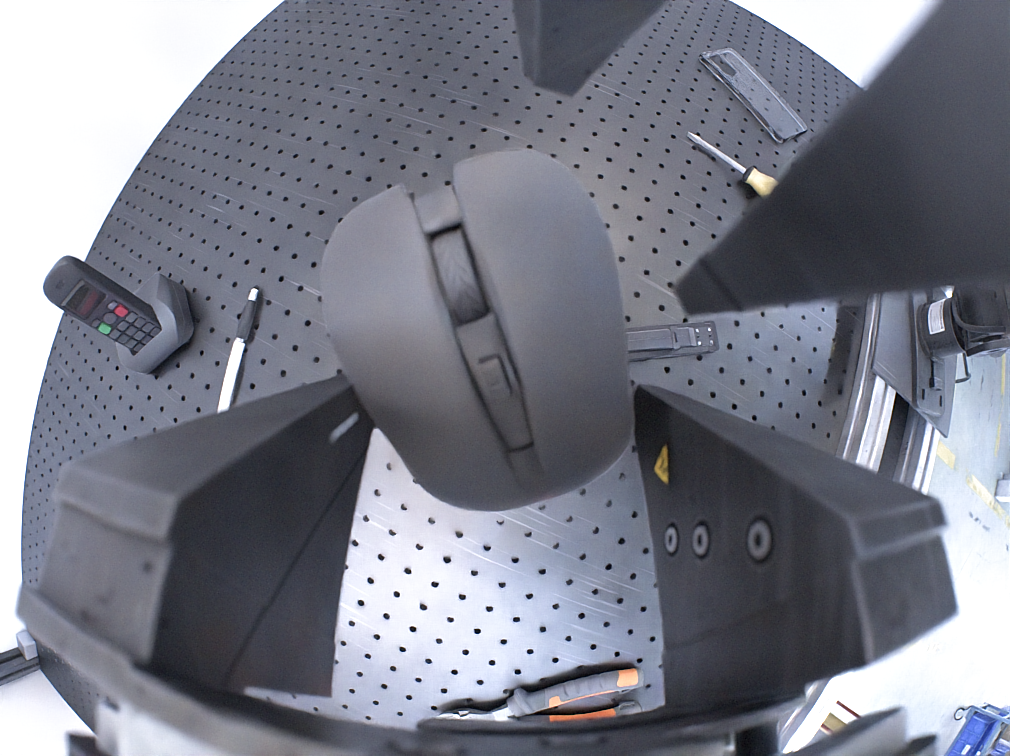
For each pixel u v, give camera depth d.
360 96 0.397
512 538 0.352
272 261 0.371
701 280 0.053
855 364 0.387
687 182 0.400
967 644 1.100
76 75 0.188
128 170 0.369
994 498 1.206
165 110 0.372
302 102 0.395
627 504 0.360
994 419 1.256
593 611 0.347
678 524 0.090
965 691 1.053
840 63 0.443
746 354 0.380
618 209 0.391
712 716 0.053
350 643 0.333
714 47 0.435
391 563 0.345
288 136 0.388
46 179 0.232
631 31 0.059
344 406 0.096
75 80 0.191
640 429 0.122
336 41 0.409
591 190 0.392
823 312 0.394
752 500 0.063
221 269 0.368
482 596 0.345
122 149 0.337
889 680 1.079
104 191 0.344
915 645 1.101
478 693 0.333
